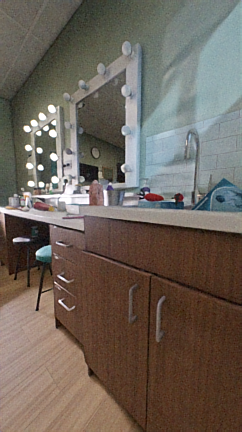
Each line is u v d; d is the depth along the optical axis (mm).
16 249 1749
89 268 629
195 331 369
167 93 891
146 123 996
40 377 737
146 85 972
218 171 756
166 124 912
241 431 325
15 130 2568
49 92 1747
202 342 361
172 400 429
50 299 1310
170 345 417
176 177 893
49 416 605
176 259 403
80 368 777
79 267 764
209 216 326
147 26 933
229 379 331
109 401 651
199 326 362
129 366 528
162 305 422
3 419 596
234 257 320
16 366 784
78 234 744
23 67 1917
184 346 391
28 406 633
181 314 389
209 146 772
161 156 940
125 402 559
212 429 364
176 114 869
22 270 1815
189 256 380
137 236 478
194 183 756
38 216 989
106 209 529
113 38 1104
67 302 880
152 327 451
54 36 1550
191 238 373
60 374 750
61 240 860
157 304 432
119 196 662
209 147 772
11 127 2611
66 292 877
